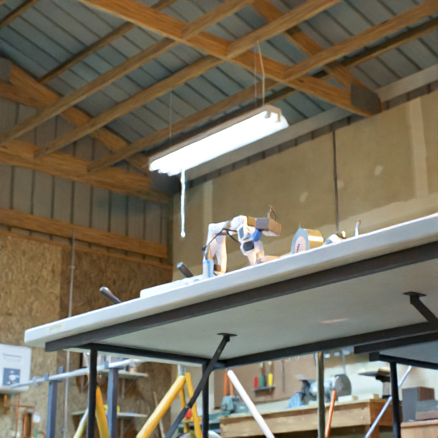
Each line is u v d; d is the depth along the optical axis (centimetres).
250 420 691.0
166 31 616.1
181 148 654.1
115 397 482.0
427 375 656.1
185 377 407.0
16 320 774.8
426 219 190.7
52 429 519.4
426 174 692.0
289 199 796.6
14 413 754.3
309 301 245.7
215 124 849.1
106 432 374.7
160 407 395.9
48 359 786.3
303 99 798.9
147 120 880.0
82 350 314.2
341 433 693.8
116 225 884.1
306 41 712.8
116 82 840.0
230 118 833.9
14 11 780.9
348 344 292.0
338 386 657.5
